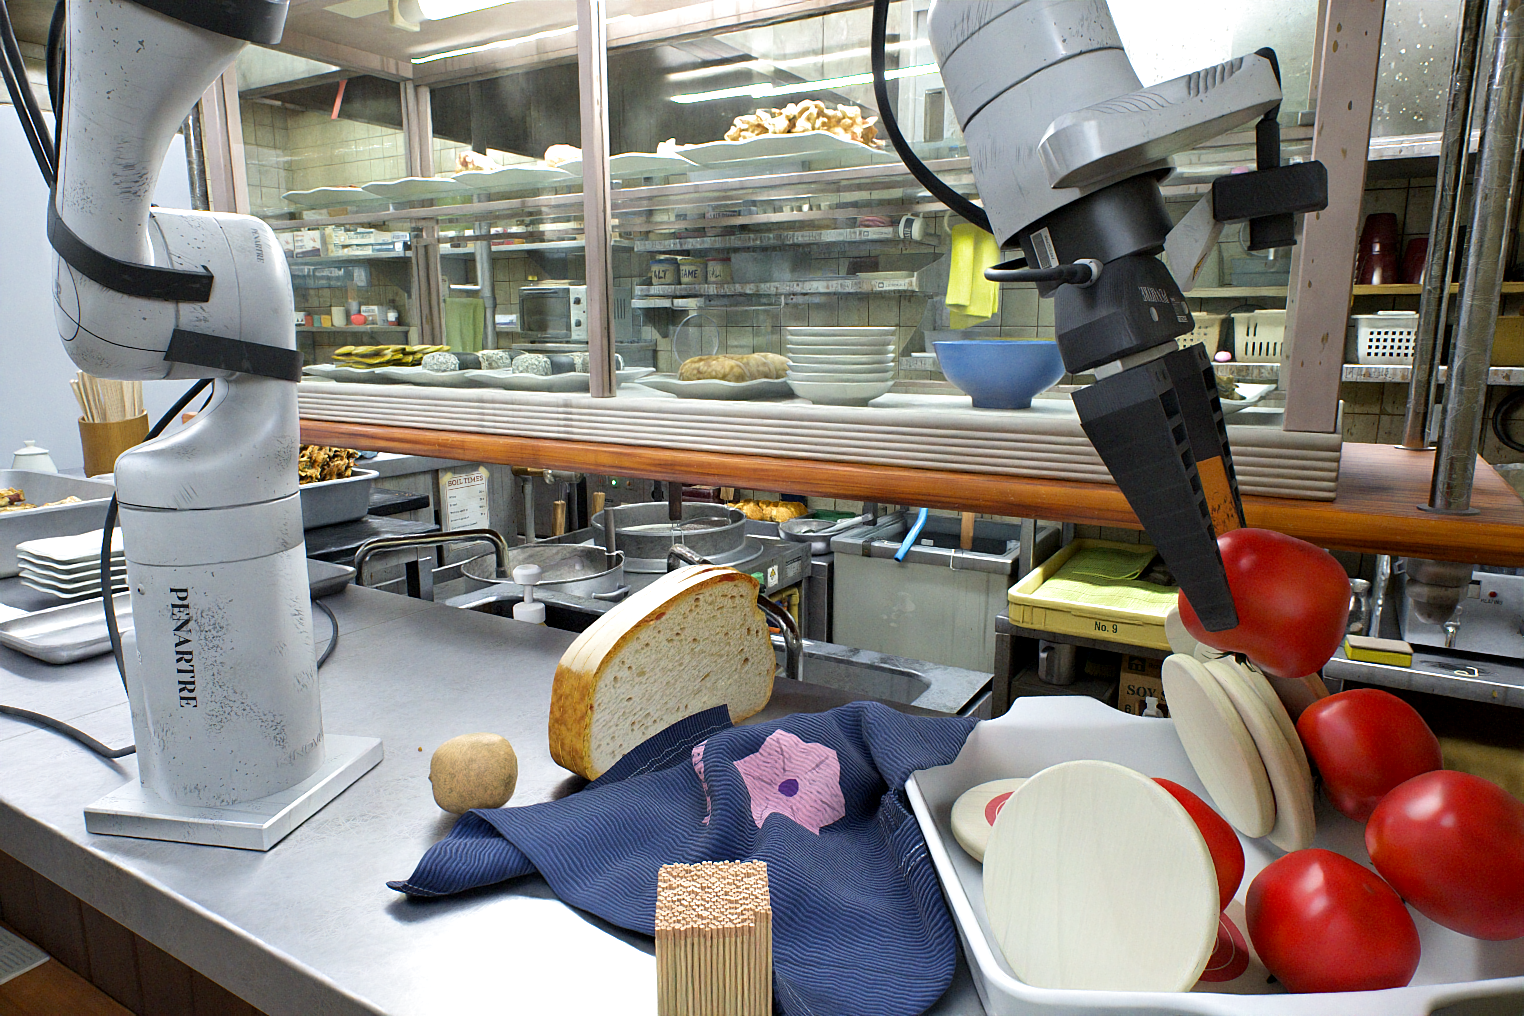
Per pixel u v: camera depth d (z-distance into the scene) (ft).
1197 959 1.163
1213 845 1.266
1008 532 8.690
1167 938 1.195
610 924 1.512
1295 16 6.154
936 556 7.654
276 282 1.711
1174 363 1.391
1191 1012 1.104
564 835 1.663
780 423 2.476
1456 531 1.698
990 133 1.264
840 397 2.638
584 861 1.636
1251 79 1.094
